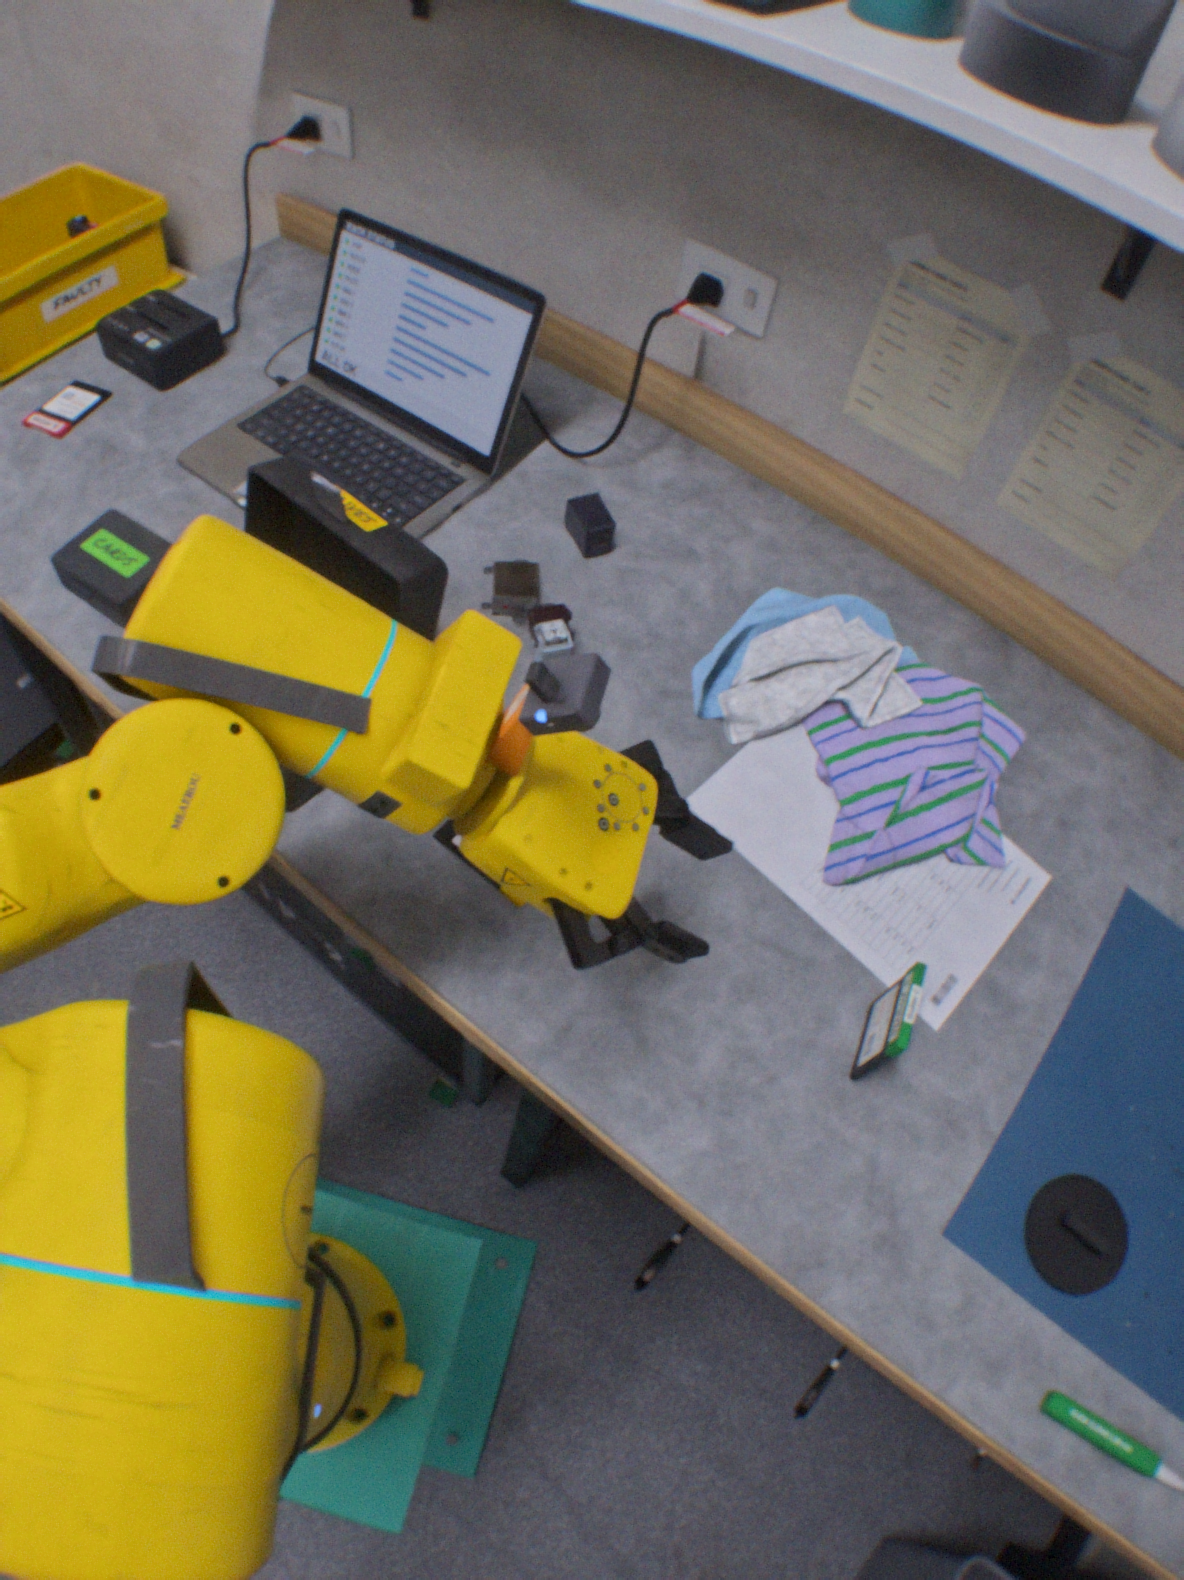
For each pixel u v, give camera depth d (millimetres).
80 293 1374
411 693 480
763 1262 668
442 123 999
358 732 470
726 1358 1408
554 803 536
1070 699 931
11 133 1480
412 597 745
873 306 834
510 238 1071
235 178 1305
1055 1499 591
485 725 477
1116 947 793
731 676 918
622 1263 1480
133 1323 269
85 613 934
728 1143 708
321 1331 404
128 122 1360
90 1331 265
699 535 1013
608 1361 1404
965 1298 651
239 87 1151
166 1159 290
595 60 821
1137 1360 621
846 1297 653
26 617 931
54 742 1799
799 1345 1418
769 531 1022
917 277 780
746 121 775
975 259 730
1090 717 921
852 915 802
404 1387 587
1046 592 909
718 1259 1485
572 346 1110
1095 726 916
